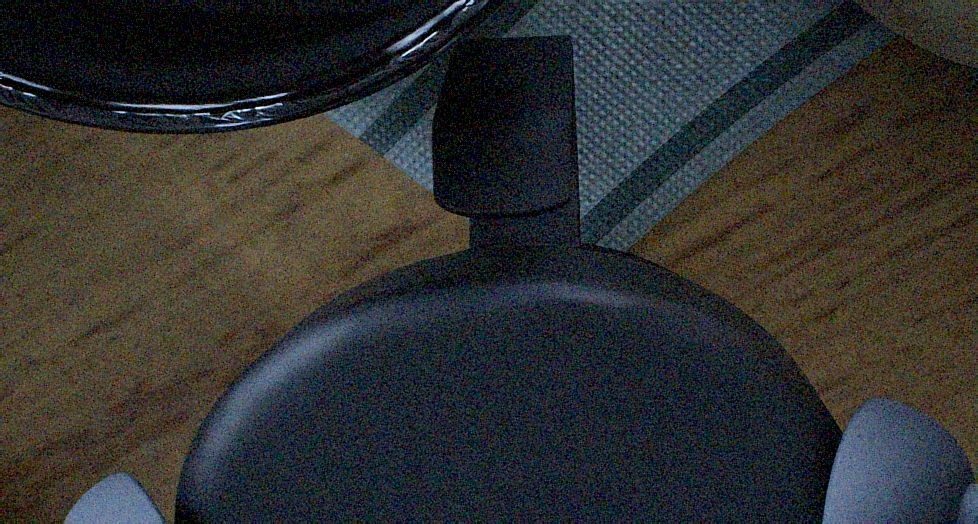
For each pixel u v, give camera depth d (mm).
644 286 243
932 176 335
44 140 340
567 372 237
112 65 208
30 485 367
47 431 362
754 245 341
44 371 357
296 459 243
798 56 326
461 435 241
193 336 353
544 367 237
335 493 244
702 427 239
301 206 342
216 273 348
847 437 238
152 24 206
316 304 349
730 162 335
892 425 241
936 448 241
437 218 342
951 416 352
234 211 343
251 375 242
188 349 354
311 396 240
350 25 205
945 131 331
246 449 243
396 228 343
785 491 241
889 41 325
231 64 207
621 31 326
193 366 355
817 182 336
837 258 341
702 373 237
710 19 325
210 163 340
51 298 351
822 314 346
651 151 334
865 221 338
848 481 235
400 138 335
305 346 240
